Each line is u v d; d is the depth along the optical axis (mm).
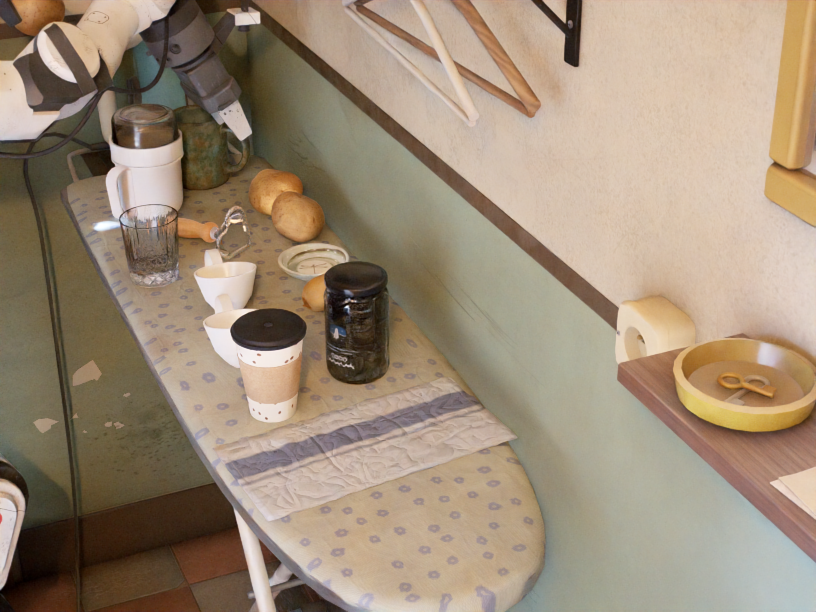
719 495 1254
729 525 1248
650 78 1226
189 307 1797
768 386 1062
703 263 1206
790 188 1041
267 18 2234
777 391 1070
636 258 1310
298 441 1520
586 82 1332
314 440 1520
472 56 1556
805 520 939
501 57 1374
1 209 2327
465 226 1664
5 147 2283
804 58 1000
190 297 1821
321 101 2068
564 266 1446
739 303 1167
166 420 2641
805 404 1022
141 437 2636
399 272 1904
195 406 1594
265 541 1407
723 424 1028
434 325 1821
